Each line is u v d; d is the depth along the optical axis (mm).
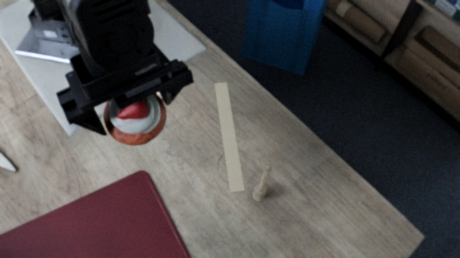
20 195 598
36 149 642
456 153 1722
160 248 571
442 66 1634
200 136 676
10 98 692
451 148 1734
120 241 572
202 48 779
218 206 613
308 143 682
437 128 1787
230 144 670
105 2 271
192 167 645
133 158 646
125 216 593
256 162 657
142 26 307
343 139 1723
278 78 1877
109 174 629
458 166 1687
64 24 689
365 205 628
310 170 655
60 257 553
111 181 623
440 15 1486
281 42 1742
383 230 607
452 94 1677
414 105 1848
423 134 1764
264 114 707
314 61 1949
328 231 602
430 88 1758
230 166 649
